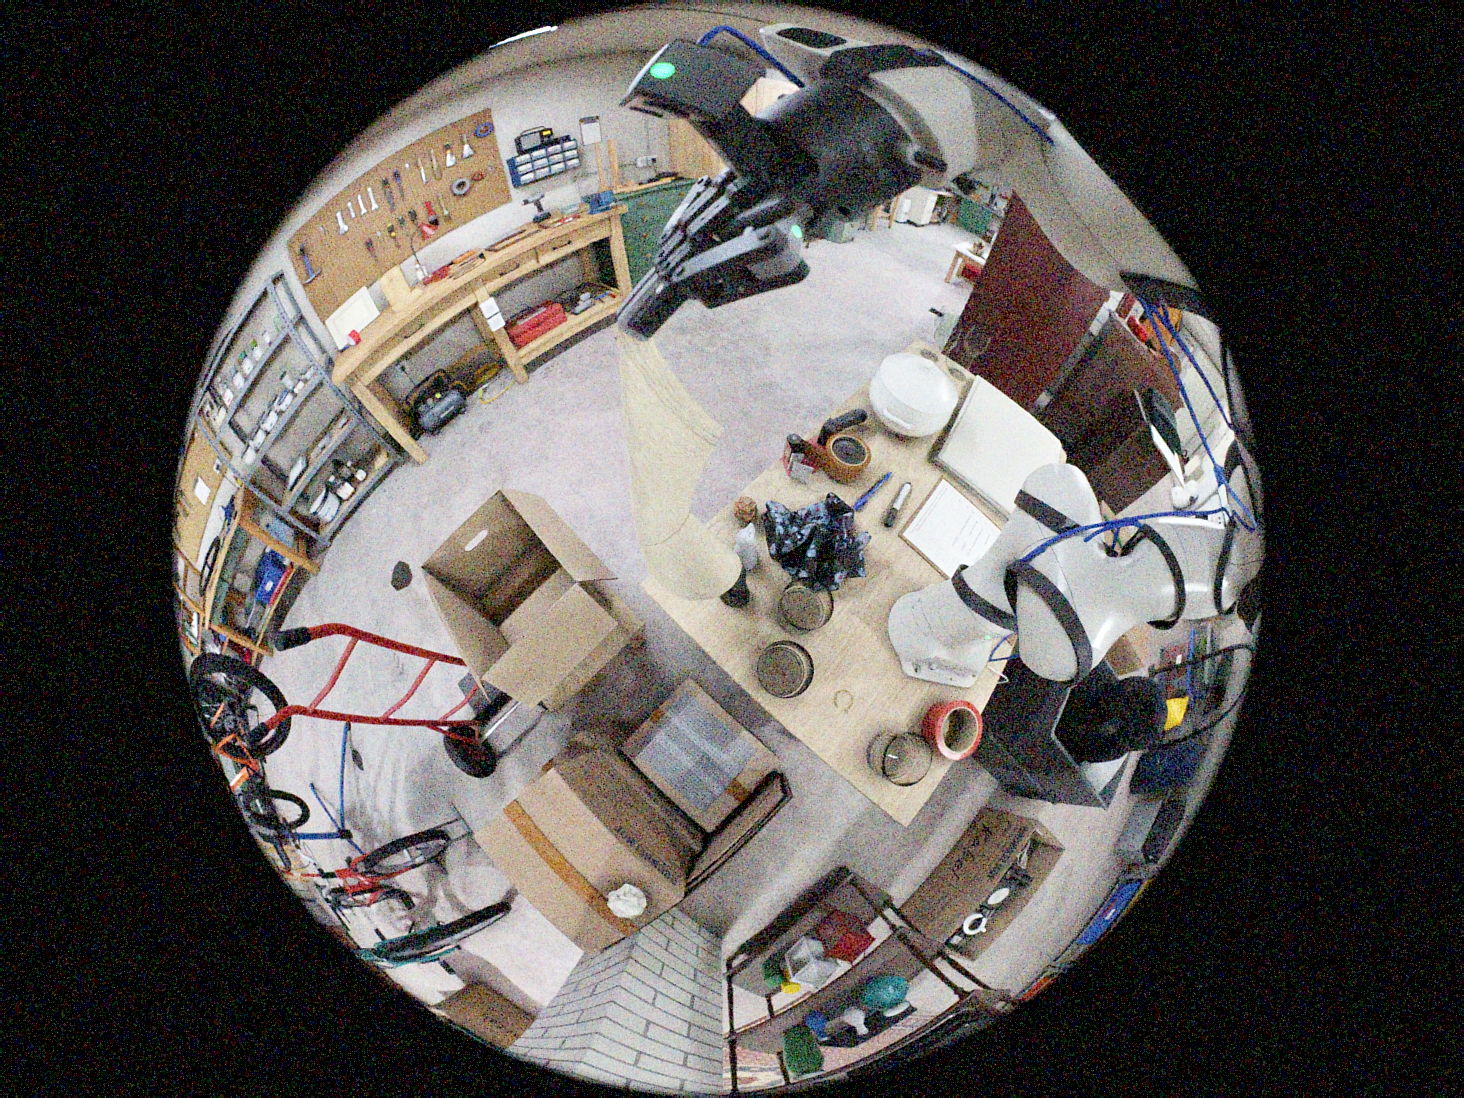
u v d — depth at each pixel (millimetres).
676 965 571
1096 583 199
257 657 1097
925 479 710
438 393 1723
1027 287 1075
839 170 82
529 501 906
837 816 1060
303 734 978
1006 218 862
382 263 1001
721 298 137
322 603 1360
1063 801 683
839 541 575
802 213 101
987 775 1067
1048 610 230
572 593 741
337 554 1504
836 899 824
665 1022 293
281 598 1344
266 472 992
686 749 976
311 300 705
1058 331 1097
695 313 2306
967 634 398
